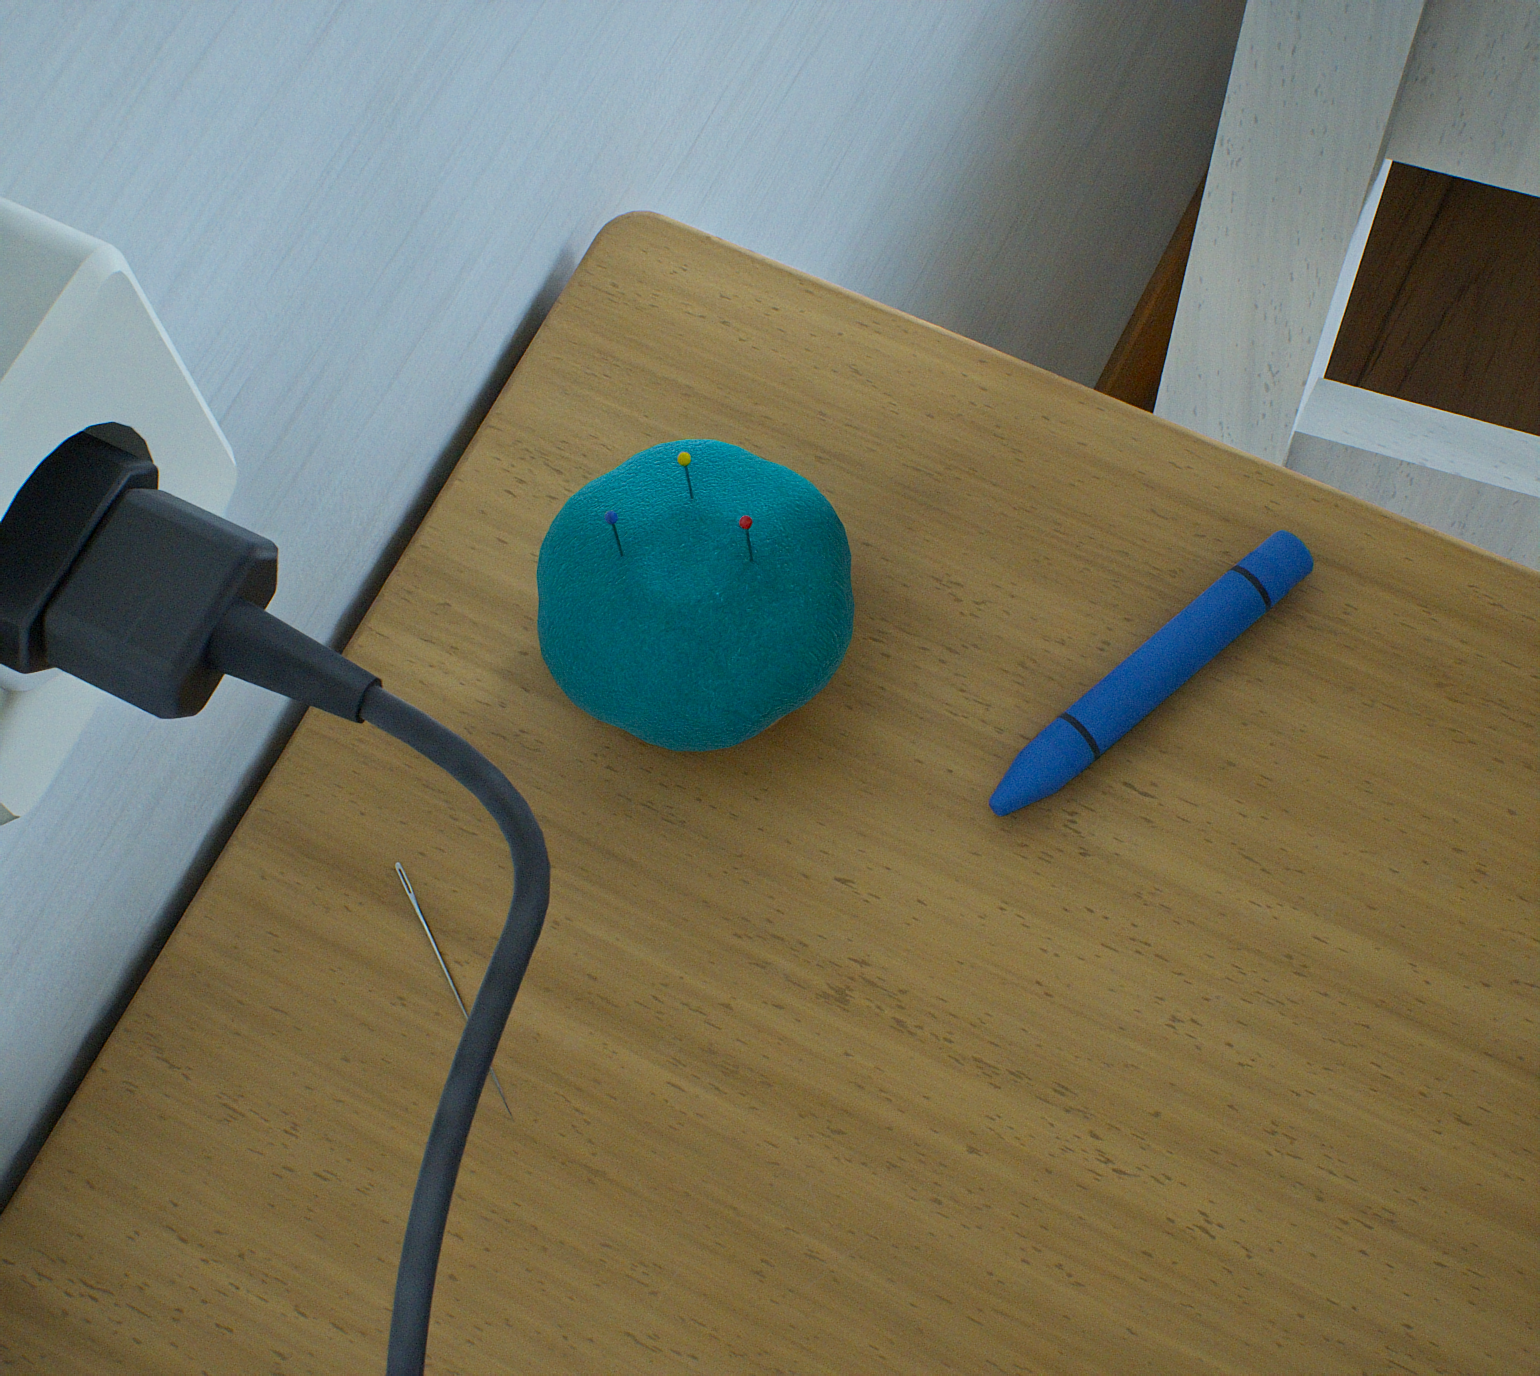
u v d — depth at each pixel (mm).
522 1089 488
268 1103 490
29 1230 484
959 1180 475
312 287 460
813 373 544
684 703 481
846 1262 470
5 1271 481
